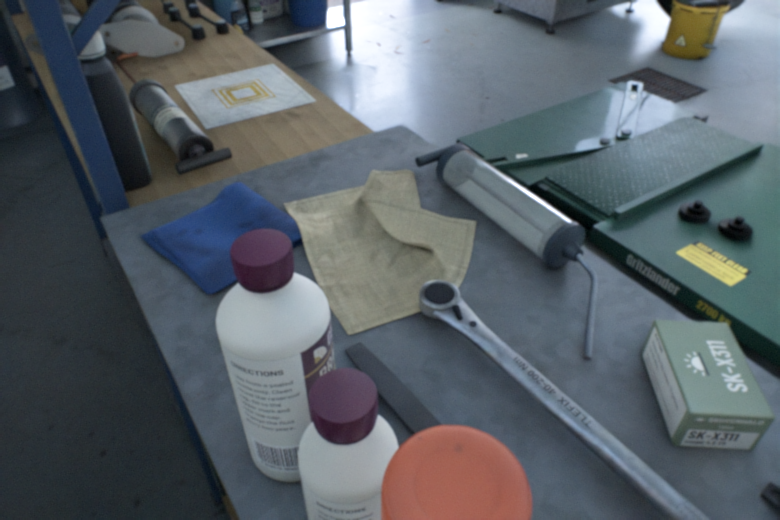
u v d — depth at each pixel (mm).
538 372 555
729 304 1793
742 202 2215
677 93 3194
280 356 398
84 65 808
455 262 721
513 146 2564
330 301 670
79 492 1449
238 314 400
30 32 1513
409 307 661
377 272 708
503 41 3847
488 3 4484
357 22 4173
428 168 895
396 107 3103
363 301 669
